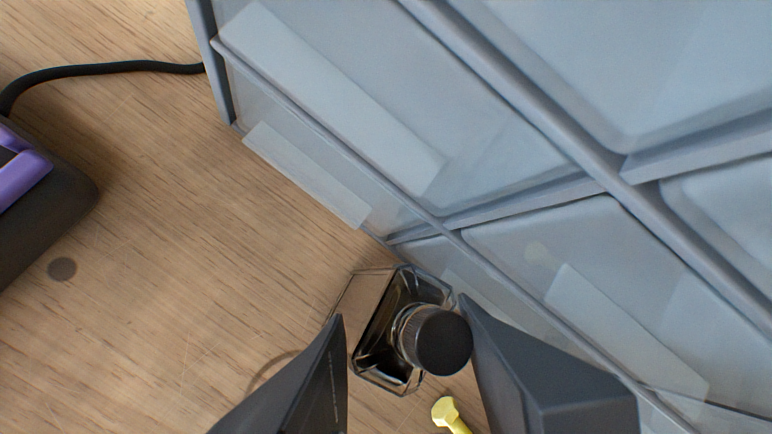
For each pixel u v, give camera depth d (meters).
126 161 0.235
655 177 0.084
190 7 0.146
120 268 0.225
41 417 0.204
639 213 0.093
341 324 0.153
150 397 0.220
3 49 0.225
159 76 0.249
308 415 0.104
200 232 0.241
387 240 0.265
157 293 0.229
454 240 0.182
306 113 0.169
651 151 0.085
